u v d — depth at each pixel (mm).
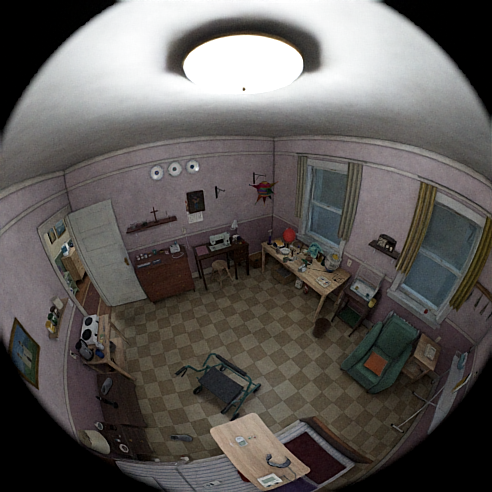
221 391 1128
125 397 899
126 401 856
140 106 597
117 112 547
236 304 2858
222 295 3052
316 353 1918
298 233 3256
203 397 1380
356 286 2024
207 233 3245
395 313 1593
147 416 926
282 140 2918
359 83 375
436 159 837
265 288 3205
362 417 831
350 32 113
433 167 918
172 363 1770
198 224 3074
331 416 1010
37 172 594
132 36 96
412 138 812
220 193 3050
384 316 1830
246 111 1092
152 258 2628
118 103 449
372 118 768
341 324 2298
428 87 137
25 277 451
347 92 501
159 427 832
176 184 2574
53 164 767
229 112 1100
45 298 705
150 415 957
